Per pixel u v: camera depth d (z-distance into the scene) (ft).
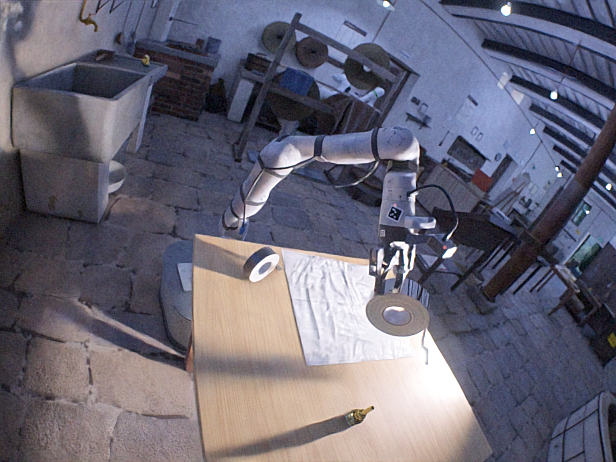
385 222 1.779
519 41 11.554
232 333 1.730
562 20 5.986
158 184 6.343
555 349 9.538
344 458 1.315
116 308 3.528
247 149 10.642
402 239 1.740
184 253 3.835
